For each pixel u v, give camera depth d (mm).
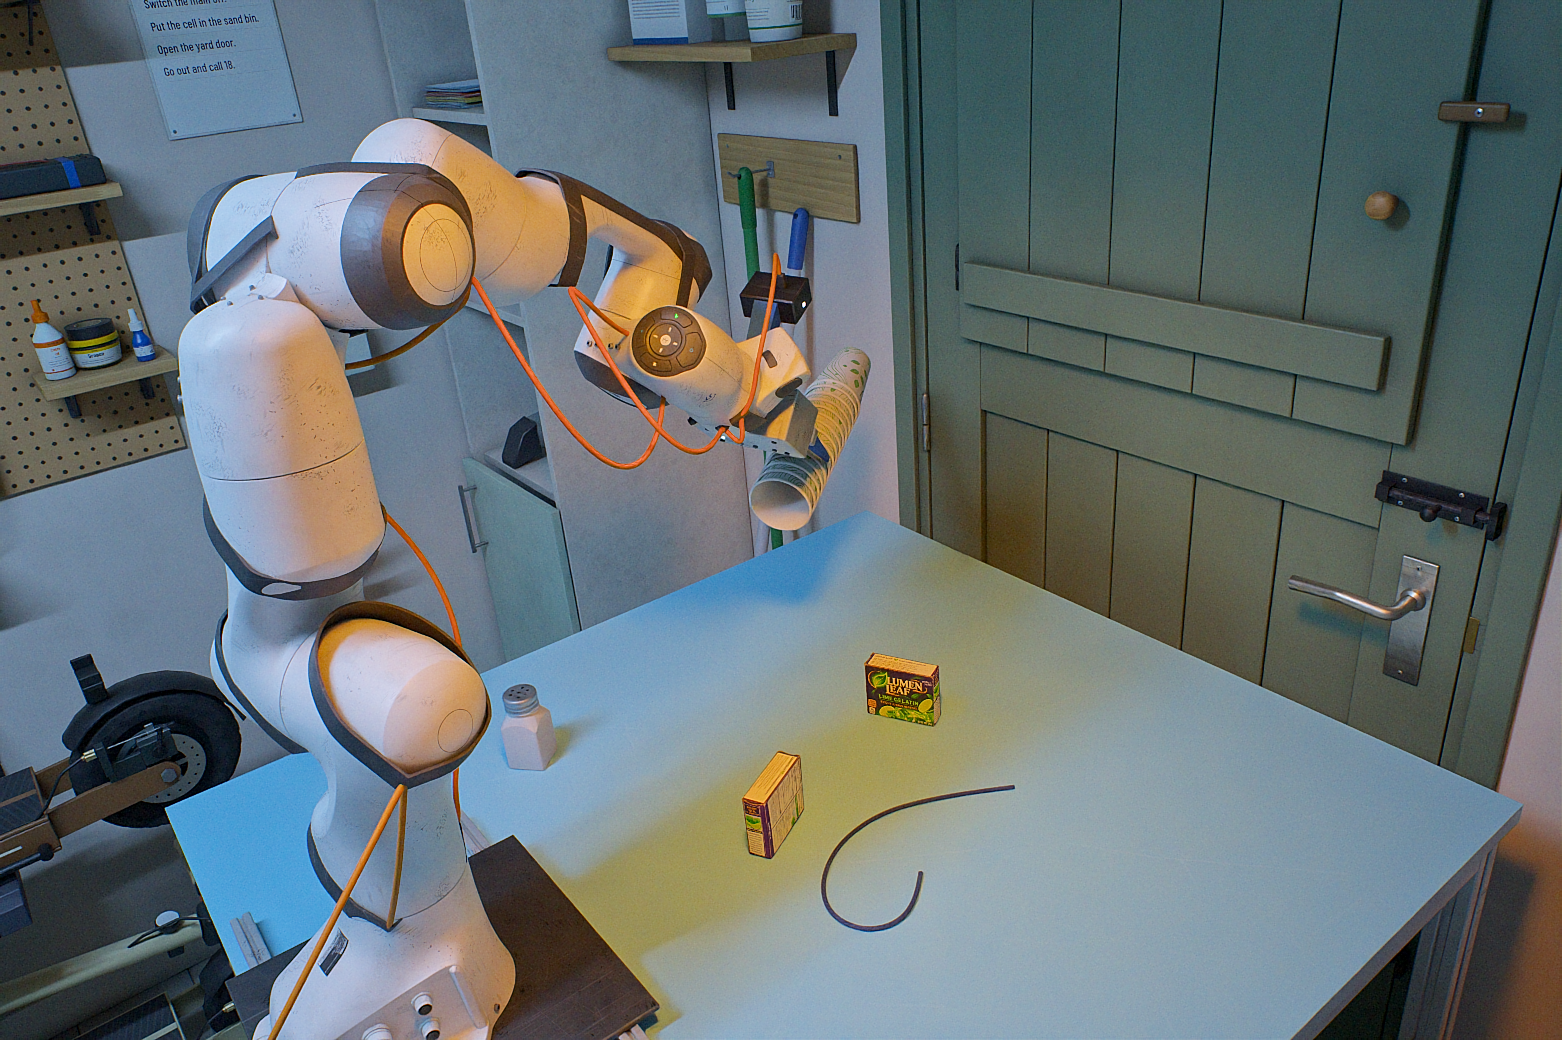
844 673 1480
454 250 773
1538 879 1294
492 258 908
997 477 1788
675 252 1130
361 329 847
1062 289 1509
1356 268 1213
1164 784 1237
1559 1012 1327
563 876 1184
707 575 2357
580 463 2085
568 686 1504
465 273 792
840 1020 995
